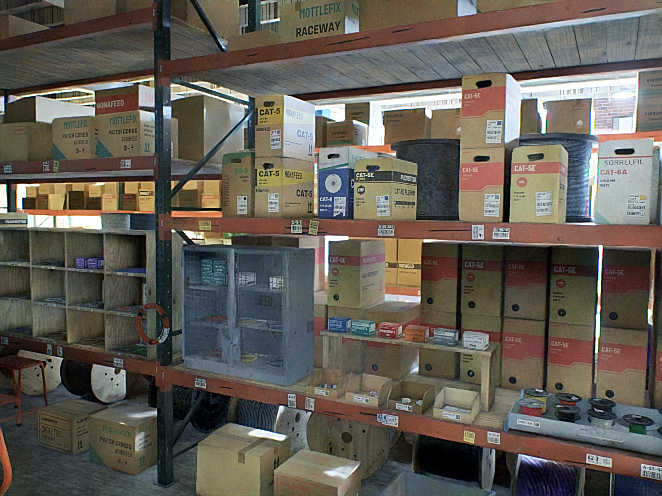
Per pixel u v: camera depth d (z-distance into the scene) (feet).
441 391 9.466
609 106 40.493
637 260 9.596
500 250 10.556
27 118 15.629
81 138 12.593
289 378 10.664
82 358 12.845
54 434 13.556
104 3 13.852
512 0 9.769
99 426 12.792
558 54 9.976
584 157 9.905
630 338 9.615
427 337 10.030
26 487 11.741
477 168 8.539
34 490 11.620
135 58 14.729
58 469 12.575
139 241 13.287
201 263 11.956
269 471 11.021
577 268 9.933
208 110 13.297
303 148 10.768
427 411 9.361
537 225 8.109
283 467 10.698
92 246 13.647
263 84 12.609
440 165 10.674
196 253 11.928
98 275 13.842
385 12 10.517
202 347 11.484
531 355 10.375
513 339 10.512
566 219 9.706
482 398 9.415
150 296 11.919
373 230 9.311
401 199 9.515
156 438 12.890
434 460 11.469
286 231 10.103
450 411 8.942
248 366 11.003
